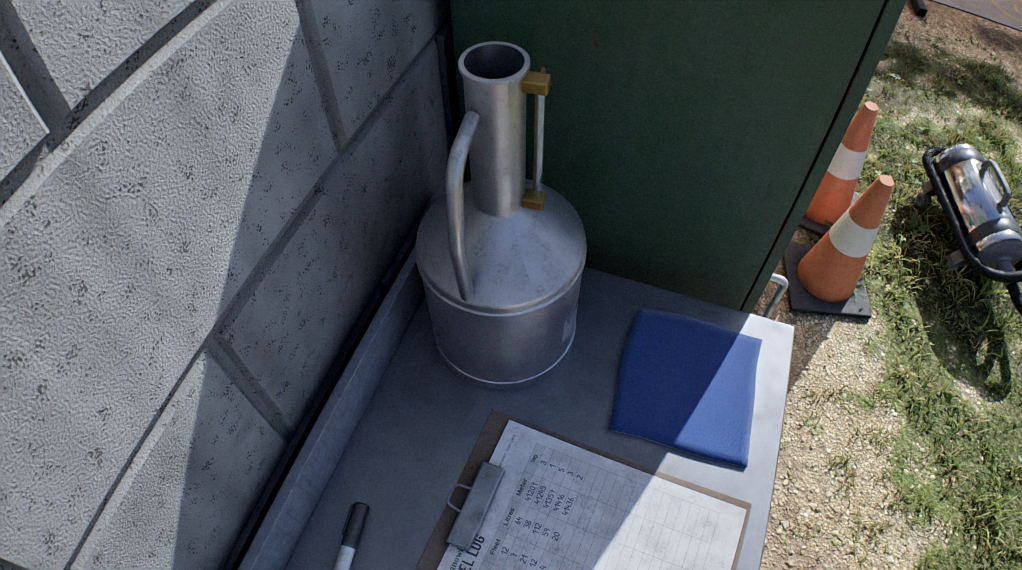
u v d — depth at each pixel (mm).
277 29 447
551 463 694
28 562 319
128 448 403
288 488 596
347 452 702
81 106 306
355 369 679
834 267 1741
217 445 515
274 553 586
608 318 815
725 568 621
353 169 629
